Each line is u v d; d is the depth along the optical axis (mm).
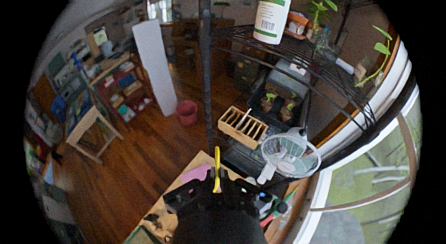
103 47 1314
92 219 694
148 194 1145
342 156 191
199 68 2216
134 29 666
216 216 67
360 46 238
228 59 2118
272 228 392
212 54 1820
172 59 2729
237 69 1869
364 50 208
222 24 1513
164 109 1656
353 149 160
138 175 1253
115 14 2502
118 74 1130
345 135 352
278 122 525
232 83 2304
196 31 1845
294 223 399
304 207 418
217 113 1859
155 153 1443
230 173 608
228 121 528
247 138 476
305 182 509
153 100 1758
